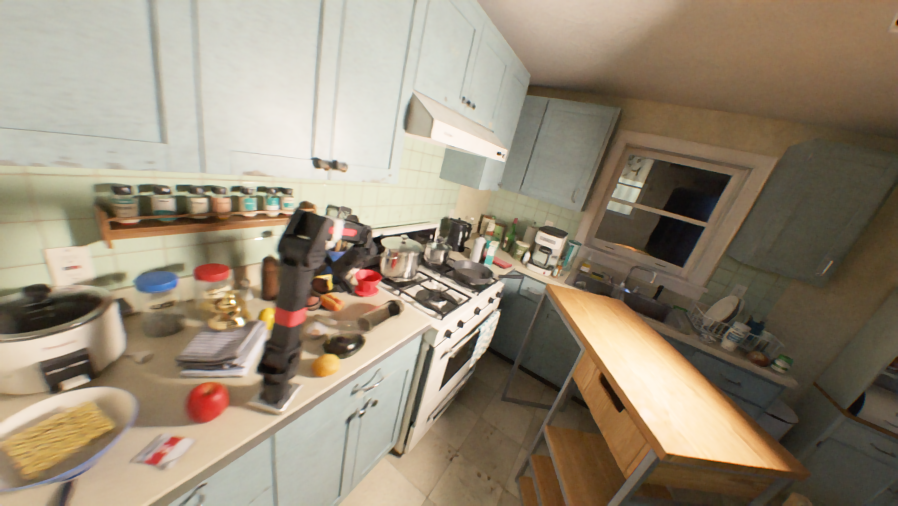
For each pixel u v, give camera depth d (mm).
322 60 693
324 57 694
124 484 446
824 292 1656
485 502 1359
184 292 877
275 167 699
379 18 781
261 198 988
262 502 718
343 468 1042
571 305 1440
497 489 1429
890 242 1470
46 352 503
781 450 793
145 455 489
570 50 1532
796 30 901
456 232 2005
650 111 1957
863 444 1444
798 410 1766
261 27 570
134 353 660
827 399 1607
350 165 887
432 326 1156
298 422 722
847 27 814
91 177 634
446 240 1919
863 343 1535
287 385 649
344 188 1273
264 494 713
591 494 1050
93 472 448
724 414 894
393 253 1324
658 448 724
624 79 1714
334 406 834
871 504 1459
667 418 817
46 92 382
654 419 801
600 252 2269
